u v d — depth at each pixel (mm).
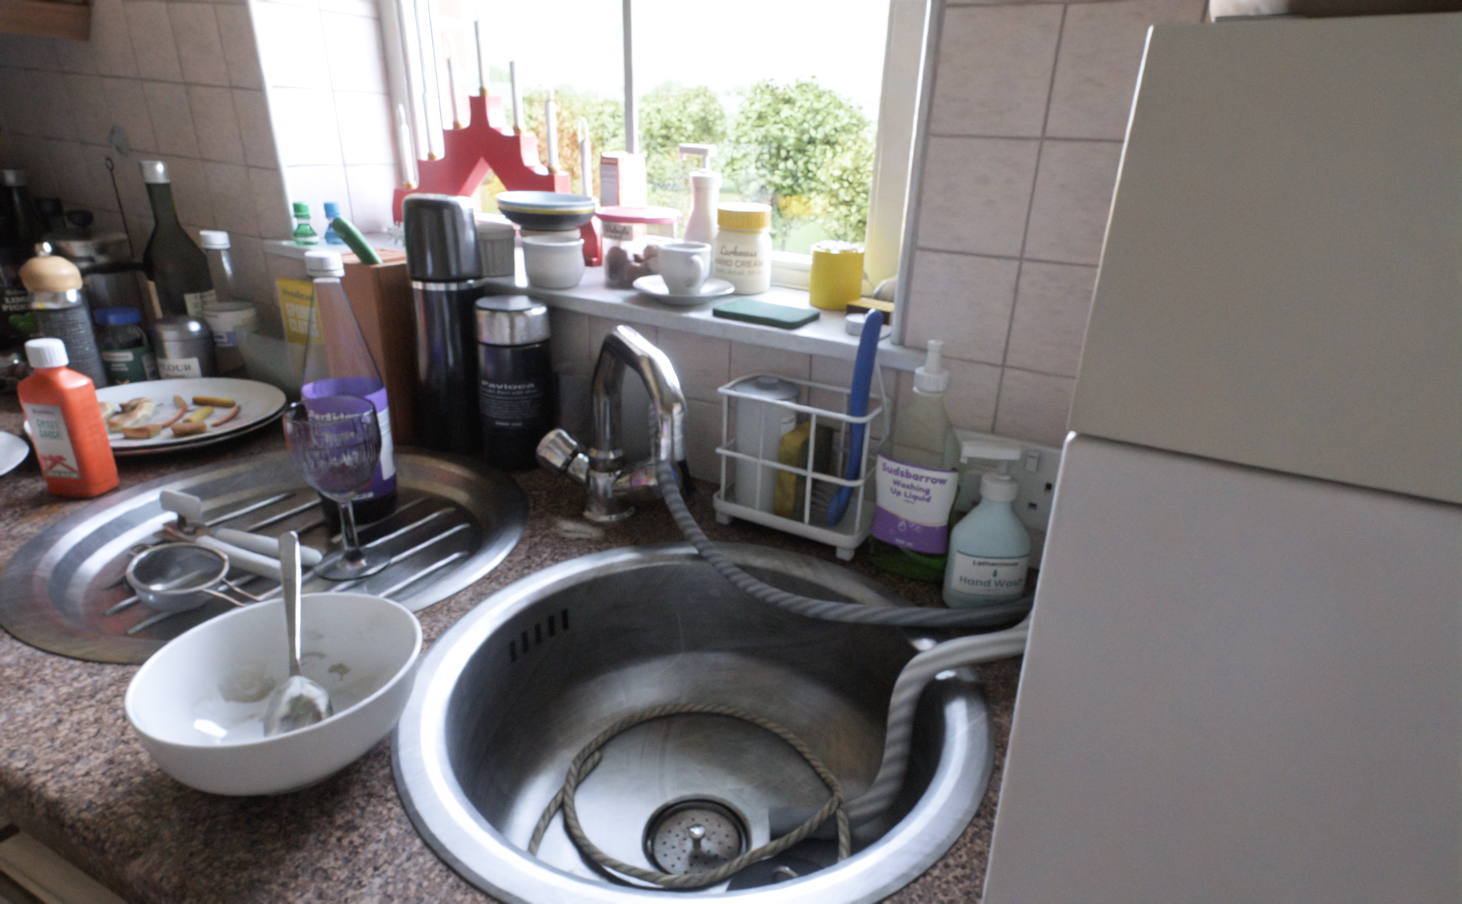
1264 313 227
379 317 1024
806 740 830
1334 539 236
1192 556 254
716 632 875
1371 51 202
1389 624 236
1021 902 323
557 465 918
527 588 778
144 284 1461
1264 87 213
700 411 994
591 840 719
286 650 630
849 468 840
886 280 986
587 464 918
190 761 494
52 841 550
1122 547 263
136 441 1028
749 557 850
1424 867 252
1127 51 685
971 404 832
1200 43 216
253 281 1321
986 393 822
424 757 578
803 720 845
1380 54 202
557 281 1026
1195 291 233
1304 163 214
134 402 1111
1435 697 237
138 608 791
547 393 1017
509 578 799
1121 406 251
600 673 849
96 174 1422
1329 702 250
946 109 761
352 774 568
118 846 517
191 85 1244
